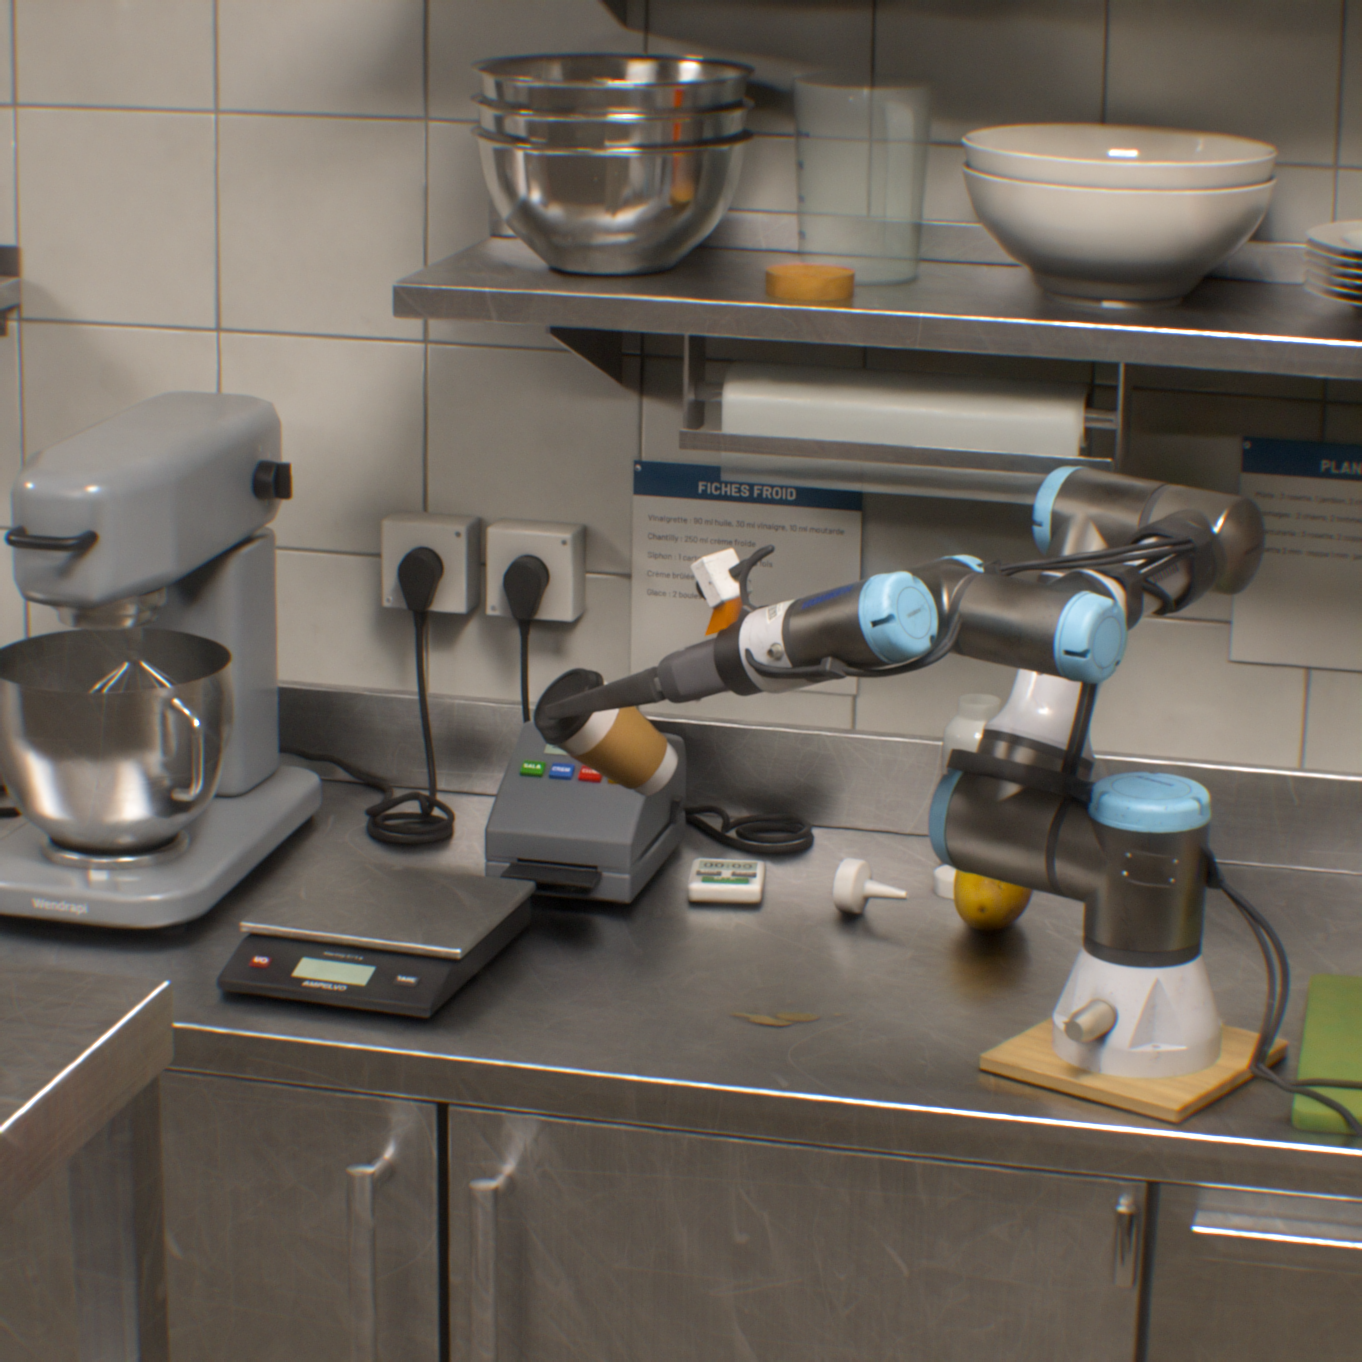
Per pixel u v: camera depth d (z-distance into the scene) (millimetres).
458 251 3201
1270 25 2969
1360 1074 2629
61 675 3069
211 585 3105
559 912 3002
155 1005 1387
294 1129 2756
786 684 2566
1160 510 2671
